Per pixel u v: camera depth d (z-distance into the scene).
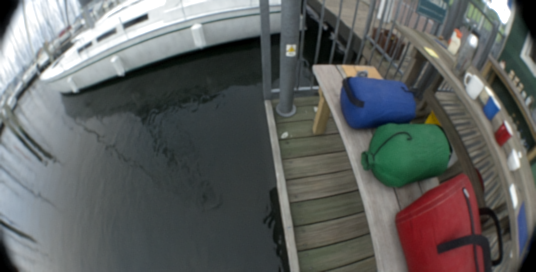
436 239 0.313
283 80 1.161
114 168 2.339
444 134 0.556
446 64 0.629
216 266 1.687
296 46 0.957
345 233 0.933
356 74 0.950
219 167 2.352
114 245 1.685
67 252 1.400
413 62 0.929
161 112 2.930
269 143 2.529
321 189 1.090
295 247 0.848
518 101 0.539
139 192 2.143
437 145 0.506
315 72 1.008
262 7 0.843
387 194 0.602
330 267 0.832
